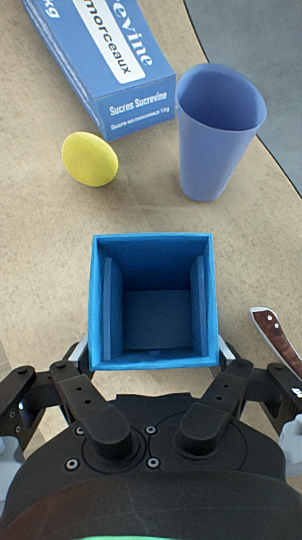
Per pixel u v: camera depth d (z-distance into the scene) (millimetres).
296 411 88
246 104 169
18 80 238
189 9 297
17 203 220
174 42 287
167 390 226
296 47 329
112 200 240
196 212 255
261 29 319
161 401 87
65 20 200
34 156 230
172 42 286
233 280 252
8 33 243
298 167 292
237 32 310
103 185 240
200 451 62
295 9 335
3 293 207
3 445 59
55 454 55
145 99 223
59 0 201
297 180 288
